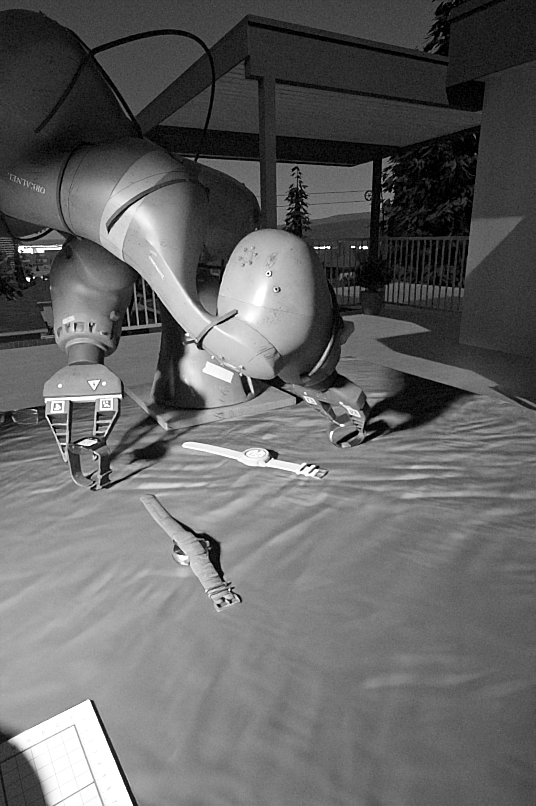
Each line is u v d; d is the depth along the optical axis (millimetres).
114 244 591
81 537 608
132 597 505
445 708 380
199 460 812
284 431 925
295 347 586
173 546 566
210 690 399
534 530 603
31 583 528
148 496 700
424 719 372
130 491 717
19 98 560
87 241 760
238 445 867
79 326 767
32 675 416
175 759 347
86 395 764
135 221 561
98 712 382
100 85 627
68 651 440
